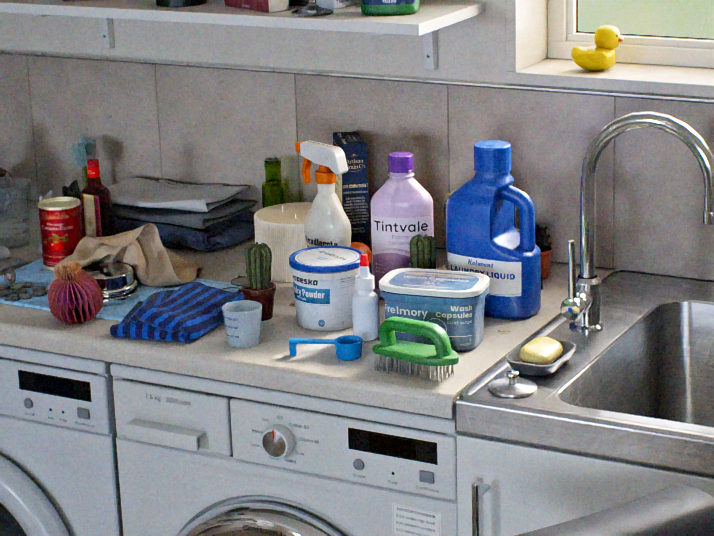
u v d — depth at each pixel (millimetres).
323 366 2535
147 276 2914
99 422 2766
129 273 2841
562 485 2363
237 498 2688
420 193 2770
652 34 2972
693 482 2269
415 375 2488
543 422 2348
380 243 2792
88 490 2822
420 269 2654
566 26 3024
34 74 3418
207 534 2666
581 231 2621
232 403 2630
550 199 2965
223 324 2731
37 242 3214
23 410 2837
